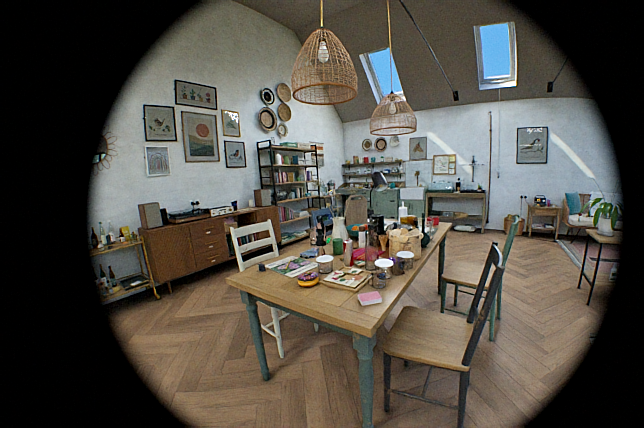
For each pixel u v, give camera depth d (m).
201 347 1.692
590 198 3.716
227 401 1.231
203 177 3.239
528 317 1.871
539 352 1.459
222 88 3.339
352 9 3.787
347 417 1.155
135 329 1.825
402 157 5.547
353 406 1.223
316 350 1.689
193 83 2.936
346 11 3.846
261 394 1.300
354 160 6.039
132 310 2.135
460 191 4.615
